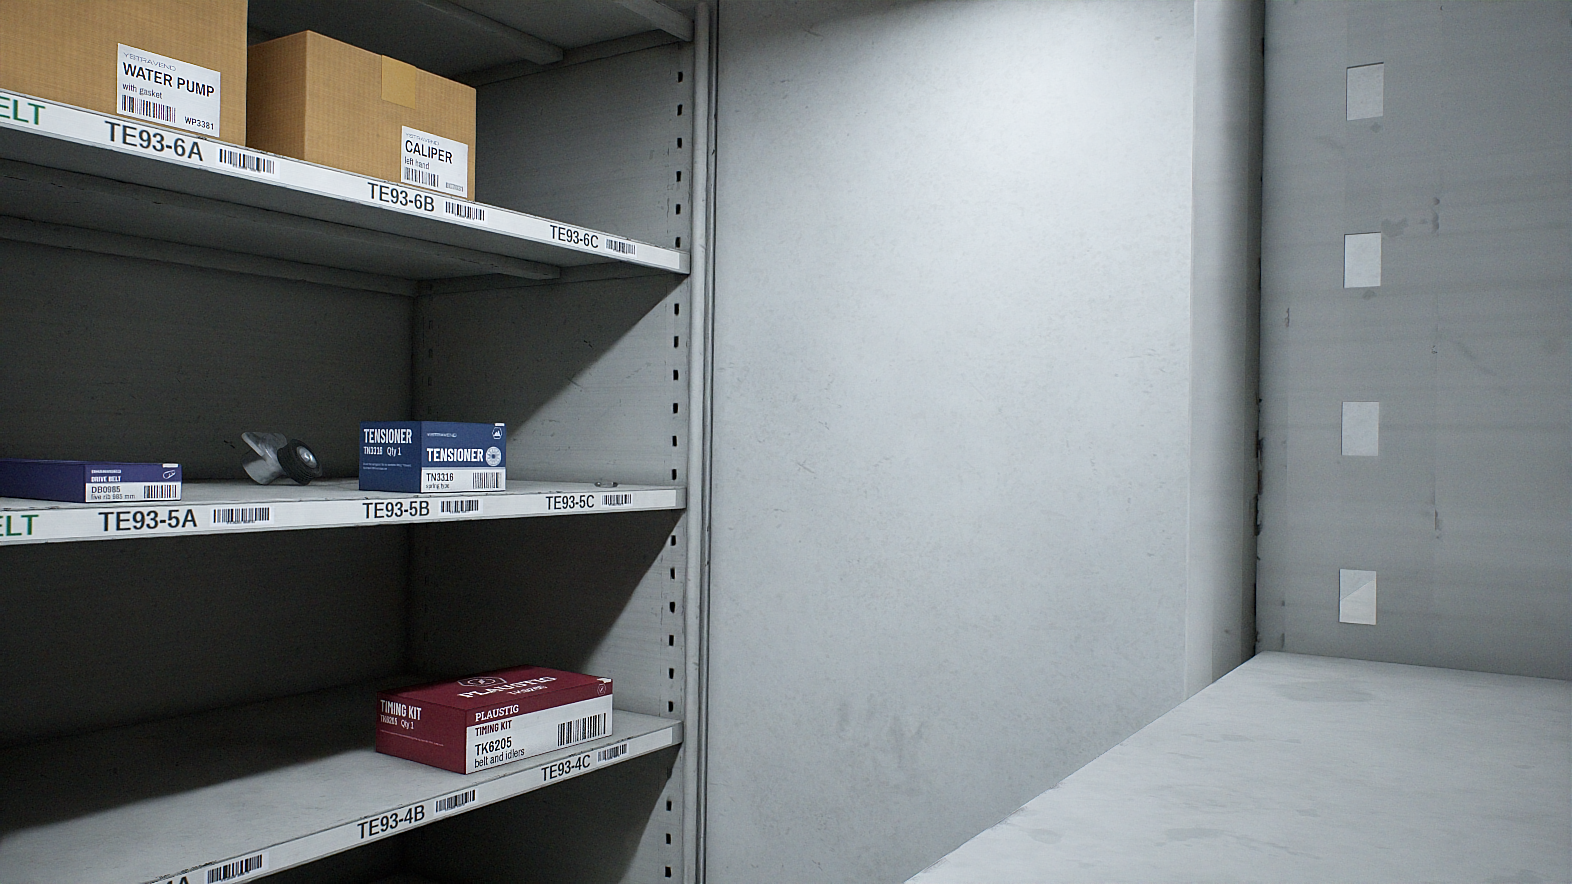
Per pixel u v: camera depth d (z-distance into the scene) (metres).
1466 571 0.336
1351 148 0.353
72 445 1.632
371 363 2.042
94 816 1.282
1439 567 0.340
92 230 1.634
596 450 1.874
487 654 2.003
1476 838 0.186
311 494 1.325
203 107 1.172
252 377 1.856
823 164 1.676
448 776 1.457
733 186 1.761
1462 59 0.338
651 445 1.813
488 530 2.005
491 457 1.477
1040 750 1.494
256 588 1.866
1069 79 1.482
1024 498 1.508
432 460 1.404
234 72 1.199
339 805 1.334
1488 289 0.334
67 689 1.631
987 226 1.540
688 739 1.758
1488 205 0.334
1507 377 0.331
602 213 1.872
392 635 2.085
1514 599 0.330
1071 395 1.476
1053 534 1.487
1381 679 0.318
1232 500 0.363
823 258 1.675
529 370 1.956
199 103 1.168
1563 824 0.194
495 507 1.454
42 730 1.604
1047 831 0.186
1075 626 1.471
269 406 1.881
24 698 1.585
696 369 1.758
